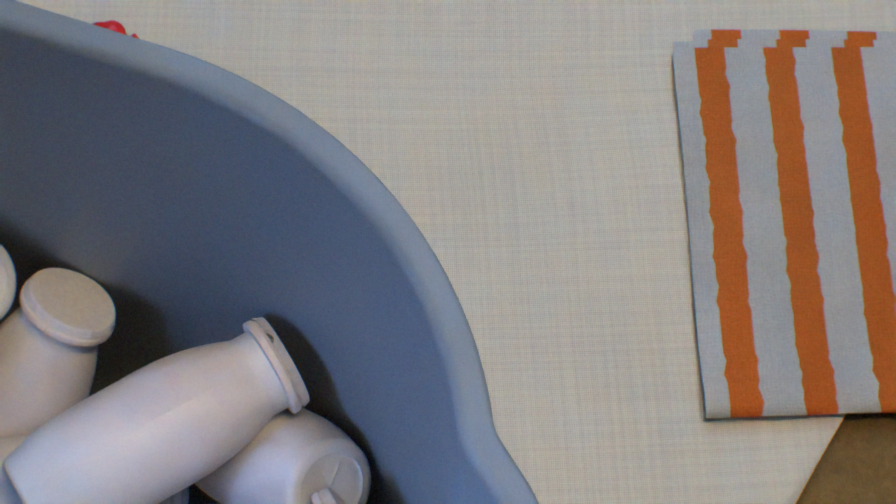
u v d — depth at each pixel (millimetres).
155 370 771
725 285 952
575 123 992
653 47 1012
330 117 990
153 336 853
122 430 757
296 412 787
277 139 686
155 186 752
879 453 924
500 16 1017
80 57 699
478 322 945
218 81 691
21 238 821
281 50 1006
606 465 917
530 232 965
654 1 1024
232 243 763
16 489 756
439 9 1018
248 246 758
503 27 1014
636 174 978
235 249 765
